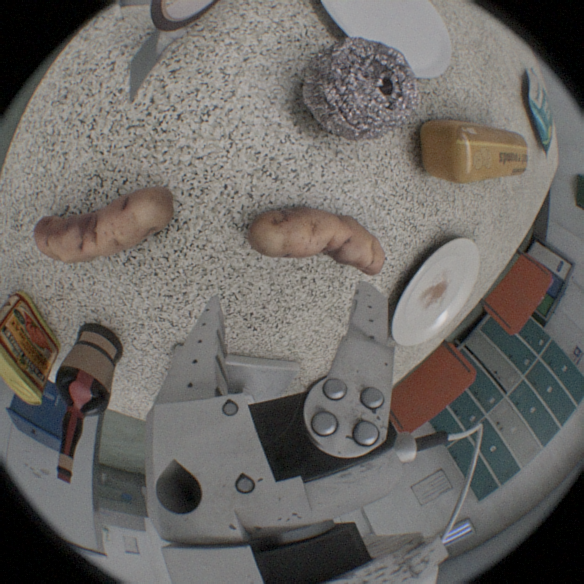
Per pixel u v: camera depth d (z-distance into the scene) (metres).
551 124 0.135
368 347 0.064
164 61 0.082
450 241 0.240
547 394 1.110
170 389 0.061
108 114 0.090
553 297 1.463
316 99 0.105
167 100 0.104
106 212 0.104
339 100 0.095
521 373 1.488
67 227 0.096
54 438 0.449
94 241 0.112
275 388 0.296
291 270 0.216
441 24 0.074
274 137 0.145
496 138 0.123
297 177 0.168
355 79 0.086
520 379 1.468
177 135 0.122
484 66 0.113
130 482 2.136
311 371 0.324
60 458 0.068
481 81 0.129
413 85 0.090
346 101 0.096
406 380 0.792
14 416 0.306
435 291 0.302
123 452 1.796
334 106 0.101
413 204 0.214
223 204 0.163
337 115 0.105
